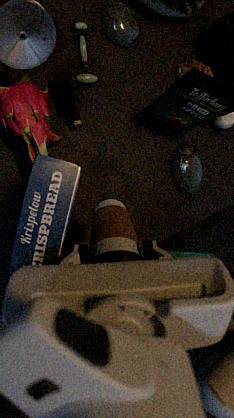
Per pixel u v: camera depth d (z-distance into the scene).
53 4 0.424
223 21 0.472
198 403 0.106
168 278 0.204
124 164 0.490
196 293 0.189
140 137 0.501
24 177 0.423
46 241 0.276
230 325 0.467
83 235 0.464
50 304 0.106
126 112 0.488
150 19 0.504
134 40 0.479
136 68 0.494
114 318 0.172
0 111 0.347
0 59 0.286
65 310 0.109
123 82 0.484
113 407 0.092
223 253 1.827
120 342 0.115
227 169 0.590
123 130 0.487
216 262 0.216
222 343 0.480
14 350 0.097
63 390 0.099
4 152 0.408
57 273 0.215
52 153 0.439
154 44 0.509
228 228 1.836
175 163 0.513
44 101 0.363
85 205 0.464
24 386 0.103
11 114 0.334
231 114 0.539
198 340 0.179
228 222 1.836
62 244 0.282
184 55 0.539
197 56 0.554
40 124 0.355
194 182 0.517
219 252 1.811
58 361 0.094
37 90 0.363
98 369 0.095
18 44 0.286
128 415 0.089
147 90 0.504
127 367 0.104
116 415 0.089
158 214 0.520
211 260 0.220
